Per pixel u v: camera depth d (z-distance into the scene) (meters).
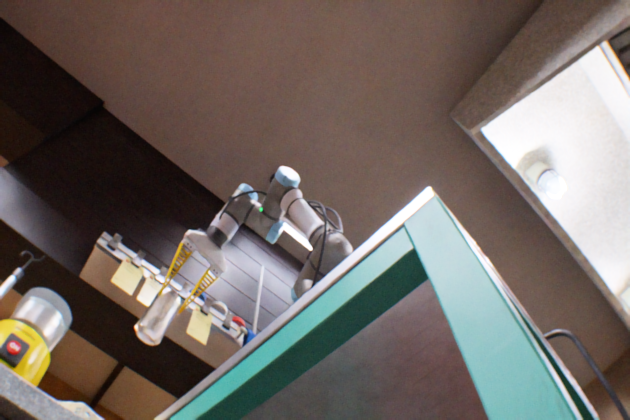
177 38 2.033
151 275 1.253
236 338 1.339
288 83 2.100
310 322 0.343
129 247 1.590
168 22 2.002
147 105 2.186
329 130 2.193
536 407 0.152
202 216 2.124
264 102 2.148
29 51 1.986
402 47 1.996
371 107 2.130
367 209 2.381
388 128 2.172
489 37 1.947
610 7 1.245
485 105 1.679
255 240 2.337
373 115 2.147
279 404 0.424
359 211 2.389
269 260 2.287
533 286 2.558
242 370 0.383
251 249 2.234
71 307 1.338
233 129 2.218
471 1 1.884
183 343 1.378
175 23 2.003
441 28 1.947
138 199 1.846
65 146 1.734
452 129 2.155
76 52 2.080
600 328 2.699
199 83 2.123
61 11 1.993
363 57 2.027
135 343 1.389
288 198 0.900
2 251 1.259
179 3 1.962
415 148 2.211
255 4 1.949
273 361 0.351
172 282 1.298
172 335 1.365
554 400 0.148
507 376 0.173
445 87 2.065
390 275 0.306
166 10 1.978
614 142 1.922
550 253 2.447
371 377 0.400
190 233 0.914
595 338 2.741
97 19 2.006
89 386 3.191
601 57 1.528
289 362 0.350
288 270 2.359
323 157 2.260
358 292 0.316
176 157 2.304
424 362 0.389
